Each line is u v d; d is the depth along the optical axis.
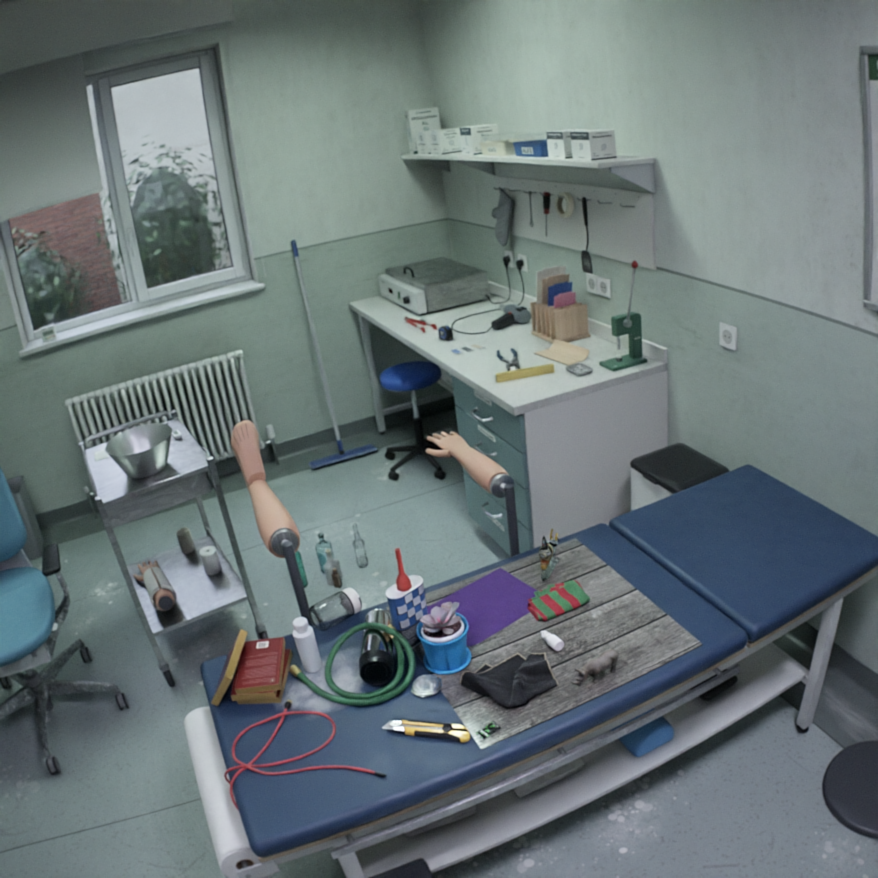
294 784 1.443
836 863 1.655
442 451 2.382
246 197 3.911
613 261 3.016
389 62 3.933
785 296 2.182
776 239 2.140
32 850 1.974
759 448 2.503
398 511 3.794
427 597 1.998
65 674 2.828
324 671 1.769
